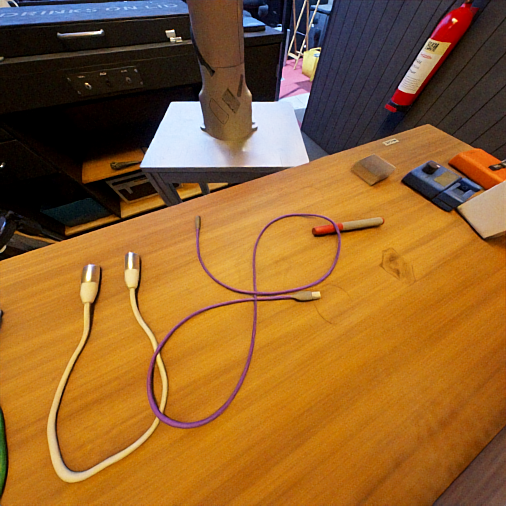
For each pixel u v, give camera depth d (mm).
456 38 795
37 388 176
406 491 145
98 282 226
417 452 156
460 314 216
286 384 180
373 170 321
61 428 162
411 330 207
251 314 214
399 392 177
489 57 794
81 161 1099
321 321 211
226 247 262
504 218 247
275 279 237
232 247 262
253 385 179
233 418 166
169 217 290
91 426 163
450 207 293
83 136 1256
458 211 300
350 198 316
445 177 306
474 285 236
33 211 1070
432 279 239
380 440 160
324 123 1763
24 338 198
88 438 159
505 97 796
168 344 197
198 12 275
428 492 145
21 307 215
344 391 177
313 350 195
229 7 271
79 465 150
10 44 579
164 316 212
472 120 907
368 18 1129
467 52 841
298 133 472
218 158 412
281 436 161
